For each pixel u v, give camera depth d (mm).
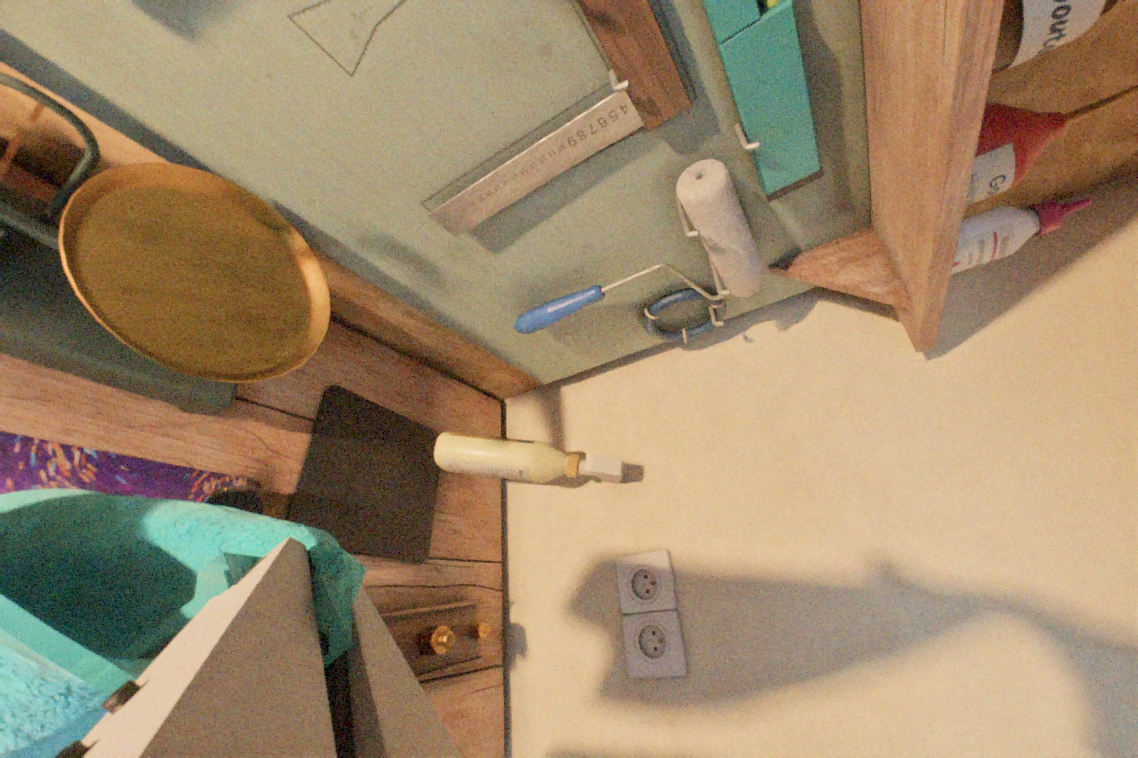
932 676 456
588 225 484
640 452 719
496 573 731
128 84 318
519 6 302
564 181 432
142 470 391
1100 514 434
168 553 70
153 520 73
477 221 447
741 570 585
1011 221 422
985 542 473
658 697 579
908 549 505
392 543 583
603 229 491
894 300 484
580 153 395
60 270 346
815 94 375
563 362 739
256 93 334
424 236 477
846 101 382
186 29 293
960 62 228
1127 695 383
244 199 397
